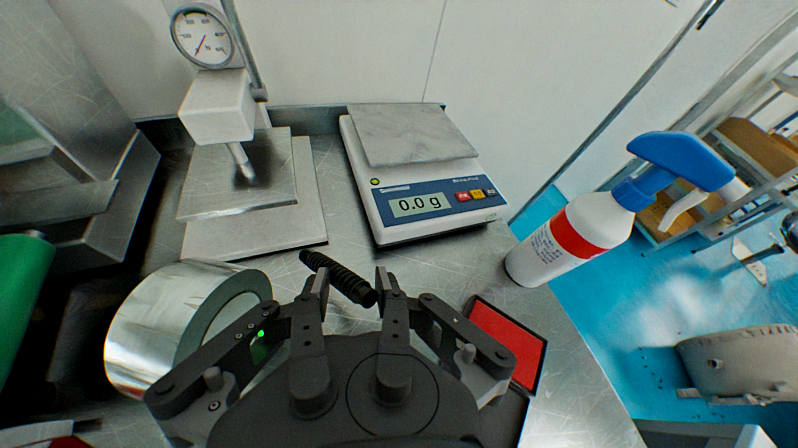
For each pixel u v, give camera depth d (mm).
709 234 1587
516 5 359
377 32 338
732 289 1511
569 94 585
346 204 343
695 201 141
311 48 328
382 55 370
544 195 1737
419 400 65
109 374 109
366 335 93
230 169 254
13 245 132
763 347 698
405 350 75
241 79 232
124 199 238
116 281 223
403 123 361
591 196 206
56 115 160
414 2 318
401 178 315
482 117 563
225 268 162
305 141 385
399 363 69
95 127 205
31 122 138
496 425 207
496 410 214
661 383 1001
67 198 171
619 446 207
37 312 183
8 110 124
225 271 157
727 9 715
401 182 310
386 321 92
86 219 190
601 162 1446
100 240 198
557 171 965
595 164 1486
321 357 69
